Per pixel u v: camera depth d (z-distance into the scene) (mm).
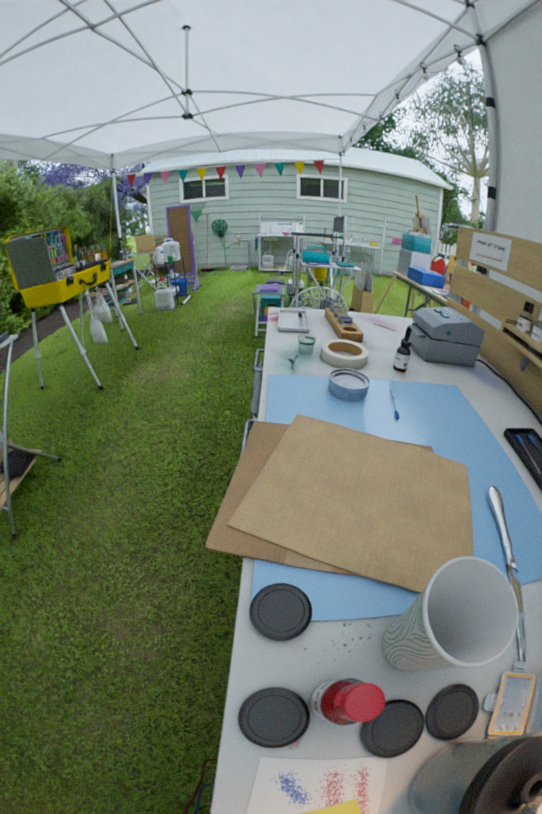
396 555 250
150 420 1699
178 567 980
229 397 1882
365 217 5035
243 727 138
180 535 1082
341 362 581
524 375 490
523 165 410
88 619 776
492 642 107
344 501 312
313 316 868
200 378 2085
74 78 954
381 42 587
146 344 2612
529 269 418
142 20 630
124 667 655
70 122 1531
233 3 516
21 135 1268
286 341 705
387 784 77
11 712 400
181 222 3899
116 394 1958
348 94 1257
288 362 613
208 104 1965
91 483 1300
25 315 3591
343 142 2452
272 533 286
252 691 167
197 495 1238
